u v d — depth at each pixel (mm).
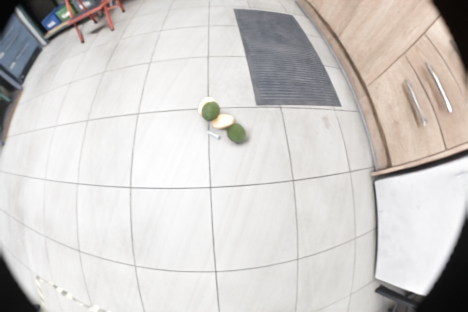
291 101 704
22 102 667
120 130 627
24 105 657
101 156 586
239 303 433
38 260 353
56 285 331
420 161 322
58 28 834
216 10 947
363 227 531
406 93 368
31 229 408
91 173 559
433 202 228
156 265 469
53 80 728
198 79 721
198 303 426
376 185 542
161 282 446
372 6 384
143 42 812
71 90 695
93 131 619
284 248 511
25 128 597
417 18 192
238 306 428
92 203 519
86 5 822
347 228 532
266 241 520
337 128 679
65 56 811
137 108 662
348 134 673
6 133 553
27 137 578
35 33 688
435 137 251
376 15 388
